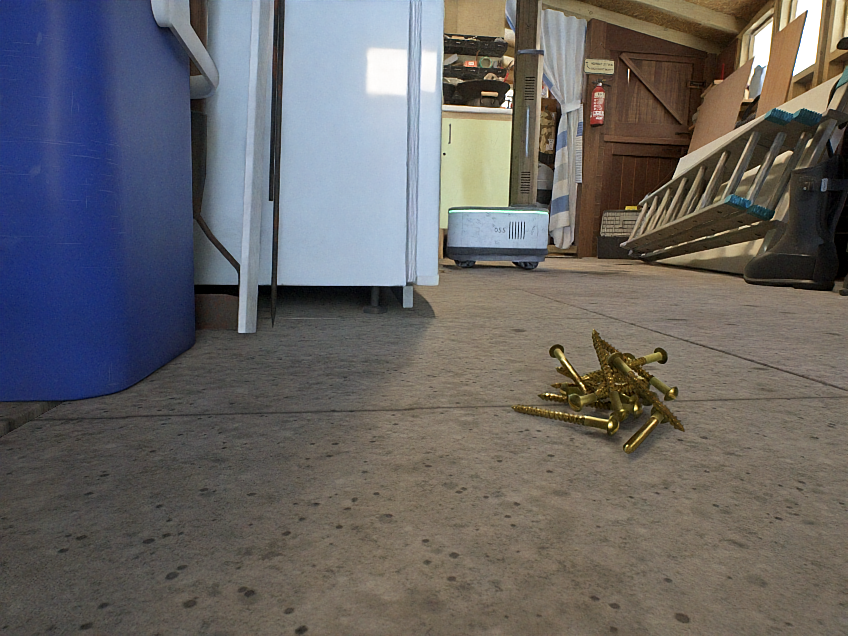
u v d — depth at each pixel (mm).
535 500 235
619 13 4366
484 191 3399
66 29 324
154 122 424
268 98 721
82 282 349
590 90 4417
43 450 278
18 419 330
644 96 4552
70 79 329
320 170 744
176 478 249
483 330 685
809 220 1437
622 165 4615
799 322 813
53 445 285
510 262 3038
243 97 716
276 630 154
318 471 260
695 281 1717
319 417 339
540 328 711
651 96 4560
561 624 159
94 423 320
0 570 179
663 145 4612
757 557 195
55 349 349
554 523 216
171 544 196
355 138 744
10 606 162
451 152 3334
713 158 2267
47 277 341
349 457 277
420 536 205
